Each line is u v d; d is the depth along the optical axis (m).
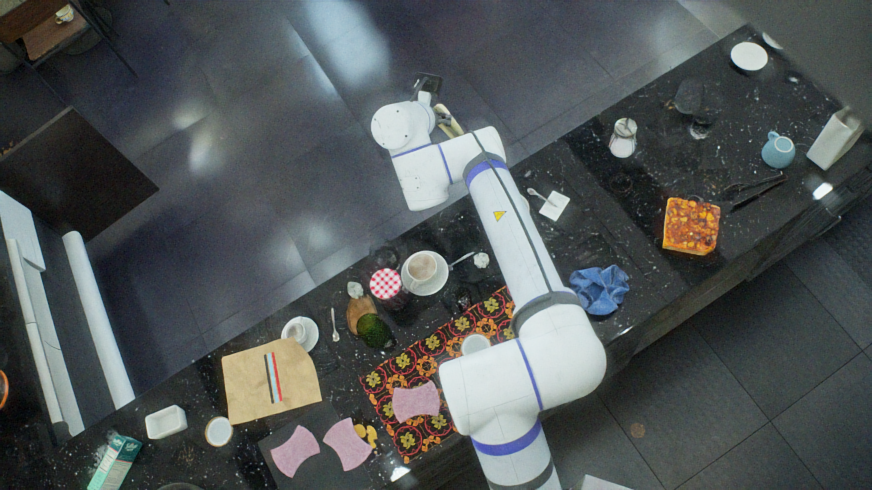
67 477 1.816
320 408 1.768
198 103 3.589
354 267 1.936
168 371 2.924
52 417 1.952
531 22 3.394
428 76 1.560
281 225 3.143
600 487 1.582
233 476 1.734
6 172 2.616
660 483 2.358
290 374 1.829
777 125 1.877
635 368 2.555
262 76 3.582
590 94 3.137
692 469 2.356
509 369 1.059
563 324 1.088
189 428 1.815
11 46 3.957
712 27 3.177
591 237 1.839
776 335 2.501
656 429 2.442
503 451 1.090
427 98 1.571
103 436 1.852
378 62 3.466
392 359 1.794
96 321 2.704
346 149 3.262
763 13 0.258
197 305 3.042
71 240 2.916
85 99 3.791
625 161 1.920
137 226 3.306
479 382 1.059
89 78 3.864
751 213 1.779
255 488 1.710
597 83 3.156
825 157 1.754
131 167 3.038
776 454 2.318
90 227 3.151
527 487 1.116
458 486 2.490
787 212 1.760
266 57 3.639
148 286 3.139
